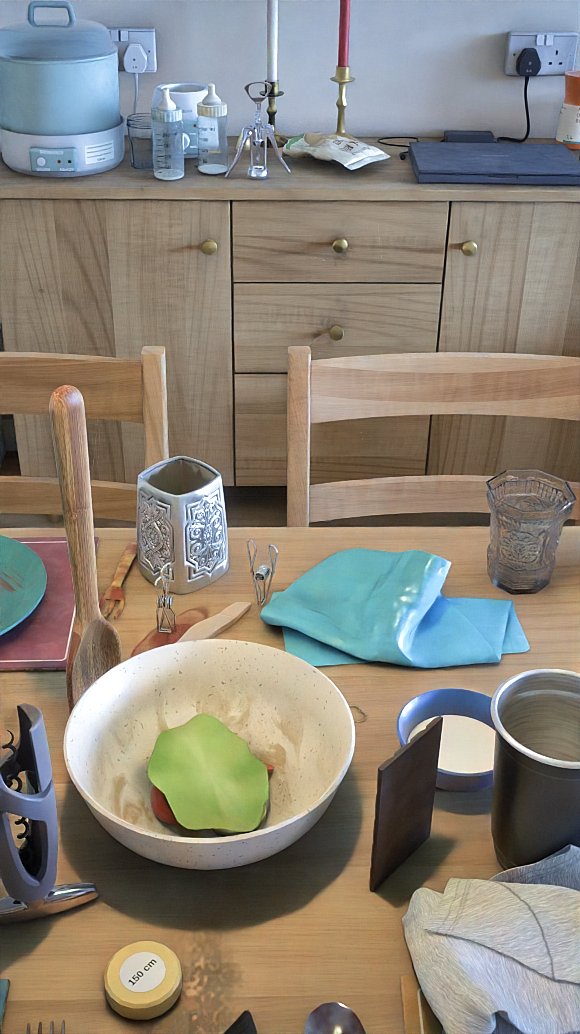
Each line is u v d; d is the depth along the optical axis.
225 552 1.120
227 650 0.915
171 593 1.100
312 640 1.029
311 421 1.321
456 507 1.390
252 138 2.148
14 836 0.836
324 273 2.233
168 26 2.364
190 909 0.783
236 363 2.331
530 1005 0.692
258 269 2.224
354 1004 0.722
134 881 0.802
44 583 1.067
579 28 2.389
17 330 2.278
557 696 0.792
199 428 2.409
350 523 2.609
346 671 1.003
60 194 2.122
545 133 2.504
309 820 0.774
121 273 2.221
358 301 2.266
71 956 0.749
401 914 0.781
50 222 2.162
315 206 2.160
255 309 2.269
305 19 2.365
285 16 2.360
